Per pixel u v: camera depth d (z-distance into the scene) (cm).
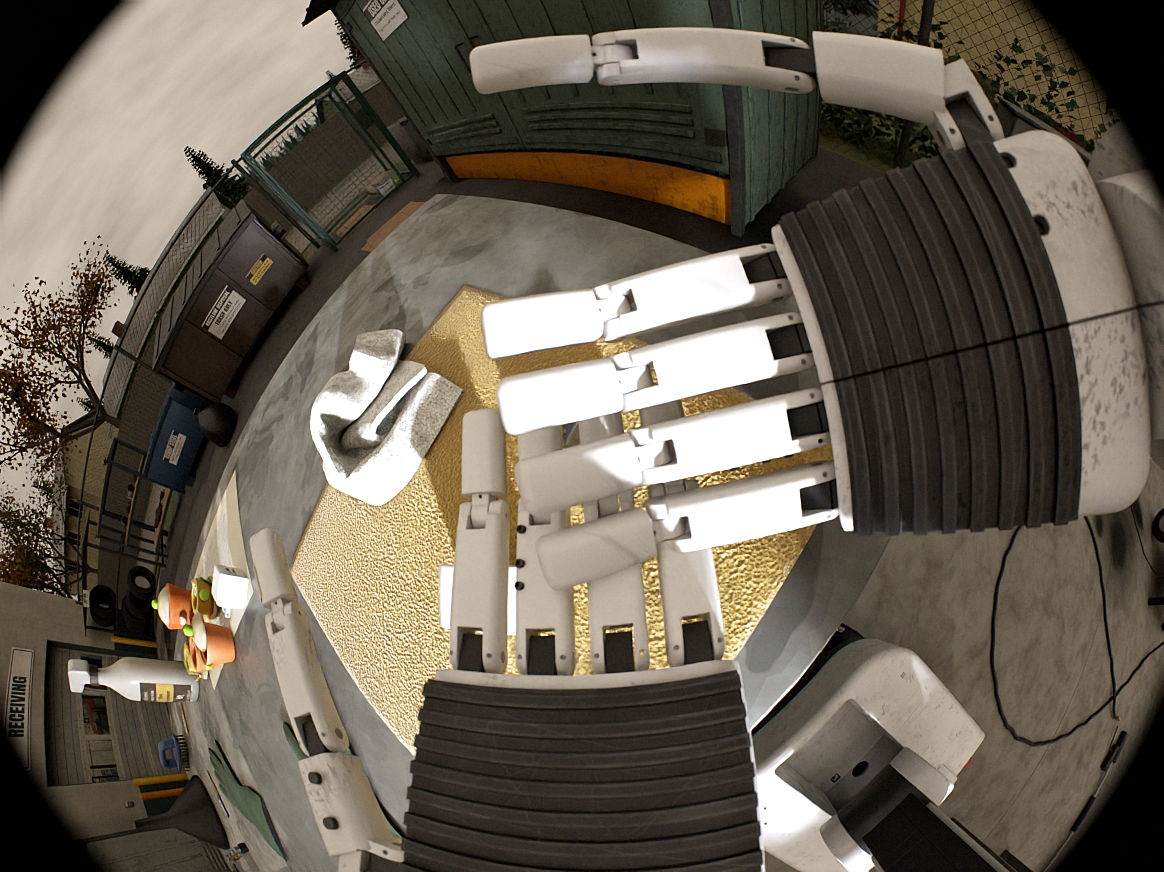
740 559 14.7
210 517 34.1
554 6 55.2
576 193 171.9
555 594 8.9
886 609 67.6
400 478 20.9
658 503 9.2
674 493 9.7
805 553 13.8
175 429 213.7
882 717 34.3
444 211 35.9
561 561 8.2
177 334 168.6
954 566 61.2
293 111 136.6
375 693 17.1
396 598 19.1
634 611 8.4
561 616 8.6
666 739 5.2
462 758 5.2
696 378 8.3
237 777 16.8
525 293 24.7
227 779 16.1
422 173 291.4
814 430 7.4
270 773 16.3
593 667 7.9
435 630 17.7
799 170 135.5
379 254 37.4
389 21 70.7
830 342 5.7
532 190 188.0
